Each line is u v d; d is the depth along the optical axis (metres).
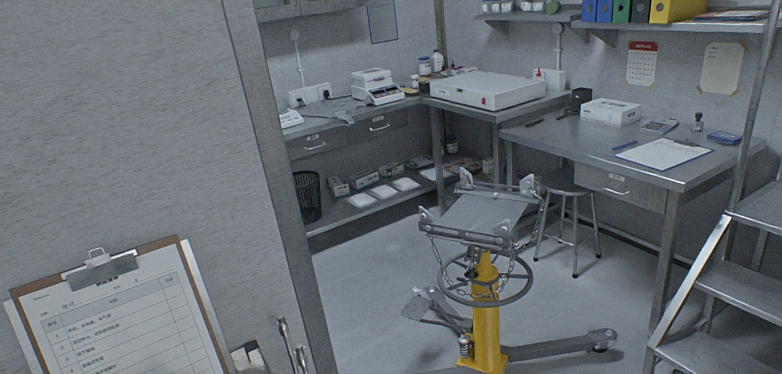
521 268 2.509
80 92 0.647
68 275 0.670
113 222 0.720
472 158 3.492
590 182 1.969
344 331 2.211
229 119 0.768
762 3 1.768
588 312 2.142
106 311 0.695
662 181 1.654
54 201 0.670
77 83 0.642
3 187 0.633
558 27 2.548
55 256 0.692
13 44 0.594
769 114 1.863
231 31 0.727
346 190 3.121
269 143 0.816
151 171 0.727
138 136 0.702
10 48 0.593
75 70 0.636
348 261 2.763
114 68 0.659
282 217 0.874
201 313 0.757
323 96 2.987
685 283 1.670
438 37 3.473
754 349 1.846
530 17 2.450
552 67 2.708
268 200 0.849
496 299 1.511
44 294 0.662
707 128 2.027
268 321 0.929
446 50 3.497
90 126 0.665
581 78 2.563
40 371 0.660
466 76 2.786
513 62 2.958
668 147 1.873
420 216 1.454
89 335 0.684
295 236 0.902
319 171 3.286
